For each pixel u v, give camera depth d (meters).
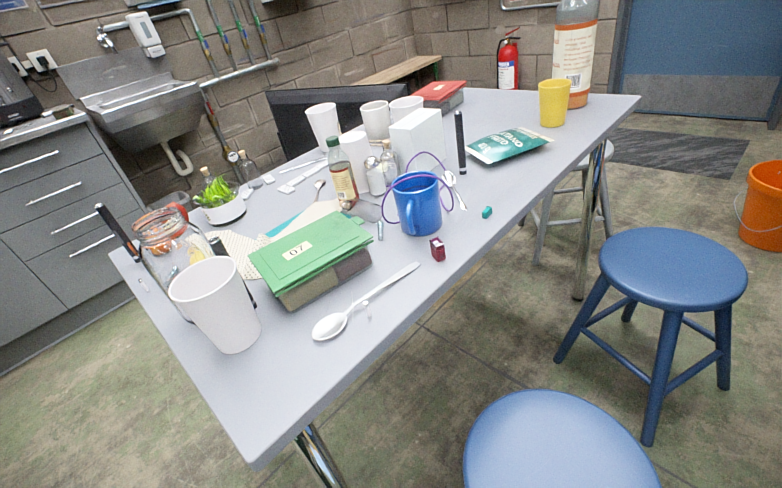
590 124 0.923
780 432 0.965
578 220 1.512
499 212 0.694
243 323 0.518
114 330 1.811
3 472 1.301
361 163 0.826
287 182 0.988
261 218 0.853
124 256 0.831
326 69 2.946
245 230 0.822
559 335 1.320
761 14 2.008
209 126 2.474
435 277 0.585
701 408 1.046
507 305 1.474
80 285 1.760
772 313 1.235
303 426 0.447
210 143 2.511
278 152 2.870
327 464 0.590
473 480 0.610
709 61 2.249
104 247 1.782
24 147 1.492
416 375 1.300
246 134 2.661
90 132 1.647
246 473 1.140
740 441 0.966
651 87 2.515
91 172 1.664
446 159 0.918
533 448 0.634
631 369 0.980
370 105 1.114
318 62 2.882
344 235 0.612
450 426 1.137
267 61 2.554
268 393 0.471
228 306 0.489
